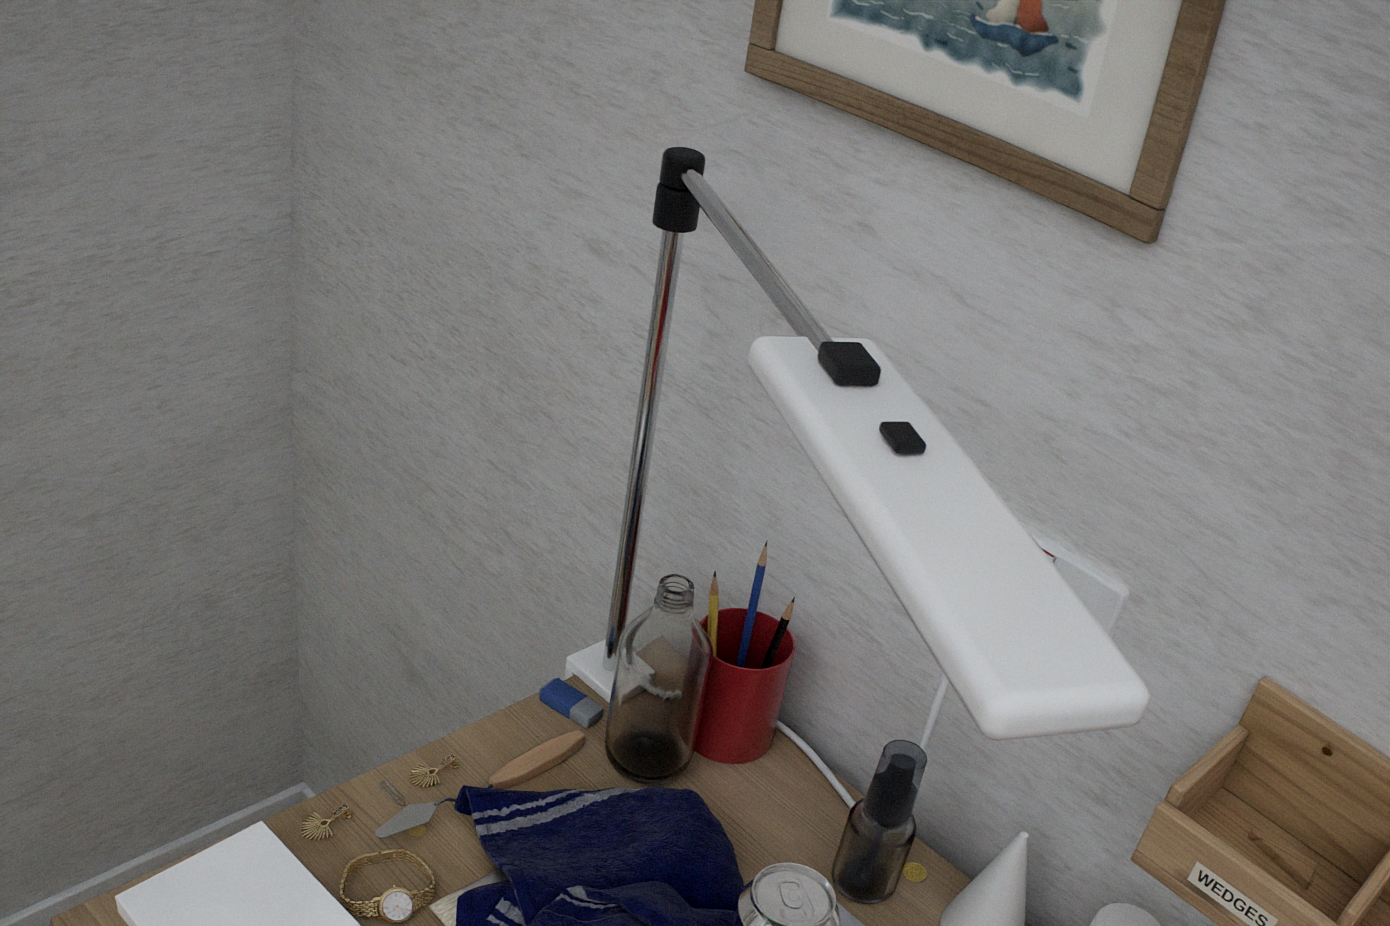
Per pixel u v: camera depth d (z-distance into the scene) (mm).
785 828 1060
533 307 1254
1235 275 739
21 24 1198
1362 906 702
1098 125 764
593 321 1196
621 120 1081
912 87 855
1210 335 765
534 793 1036
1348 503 732
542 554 1379
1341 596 753
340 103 1388
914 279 919
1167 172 736
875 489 587
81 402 1483
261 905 910
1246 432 768
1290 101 675
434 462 1479
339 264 1497
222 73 1384
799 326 714
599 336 1197
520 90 1163
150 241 1437
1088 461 863
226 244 1508
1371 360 692
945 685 977
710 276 1068
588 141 1120
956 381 923
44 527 1534
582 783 1073
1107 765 931
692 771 1100
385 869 976
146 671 1760
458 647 1575
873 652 1072
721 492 1145
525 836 1008
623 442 1221
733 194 1019
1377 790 760
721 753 1104
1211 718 852
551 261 1212
